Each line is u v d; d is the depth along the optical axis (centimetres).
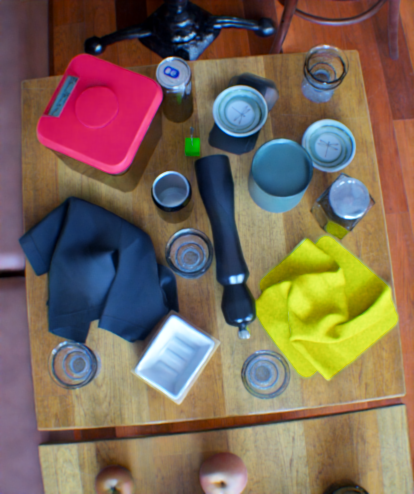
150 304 109.0
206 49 202.8
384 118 199.2
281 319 111.5
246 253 113.8
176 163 116.5
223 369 110.4
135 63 201.9
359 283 112.9
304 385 110.0
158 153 116.8
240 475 100.4
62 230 111.7
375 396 109.6
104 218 112.3
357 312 111.8
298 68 119.8
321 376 110.2
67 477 107.0
